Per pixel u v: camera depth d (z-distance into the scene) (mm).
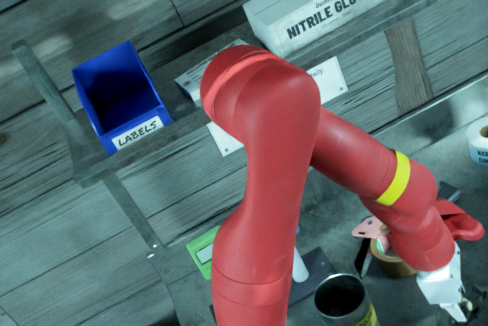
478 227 1002
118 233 1546
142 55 1334
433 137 1547
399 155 858
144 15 1293
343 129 782
